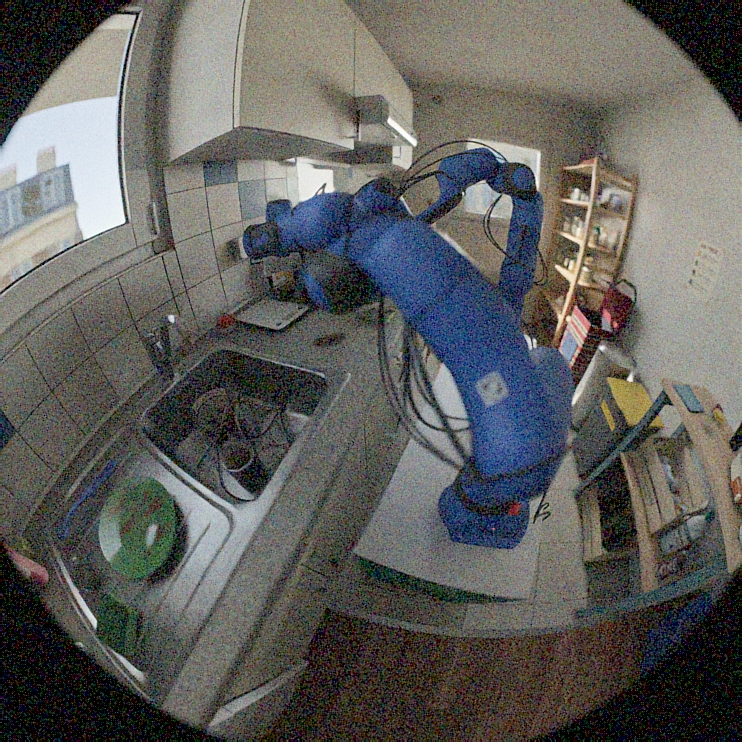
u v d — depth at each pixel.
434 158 2.031
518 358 0.240
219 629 0.138
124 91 0.170
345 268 0.310
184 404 0.555
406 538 0.431
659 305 0.897
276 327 0.709
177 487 0.313
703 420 0.359
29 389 0.168
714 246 0.387
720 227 0.313
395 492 0.524
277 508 0.315
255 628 0.158
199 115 0.313
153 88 0.243
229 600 0.181
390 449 1.397
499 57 0.852
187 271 0.612
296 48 0.319
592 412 1.148
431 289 0.259
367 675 0.396
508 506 0.368
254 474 0.455
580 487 0.981
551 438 0.205
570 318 1.796
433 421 0.699
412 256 0.262
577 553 0.730
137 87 0.192
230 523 0.283
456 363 0.272
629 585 0.439
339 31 0.397
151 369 0.539
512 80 1.142
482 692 0.258
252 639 0.146
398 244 0.268
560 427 0.215
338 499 0.562
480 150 0.552
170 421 0.508
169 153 0.380
